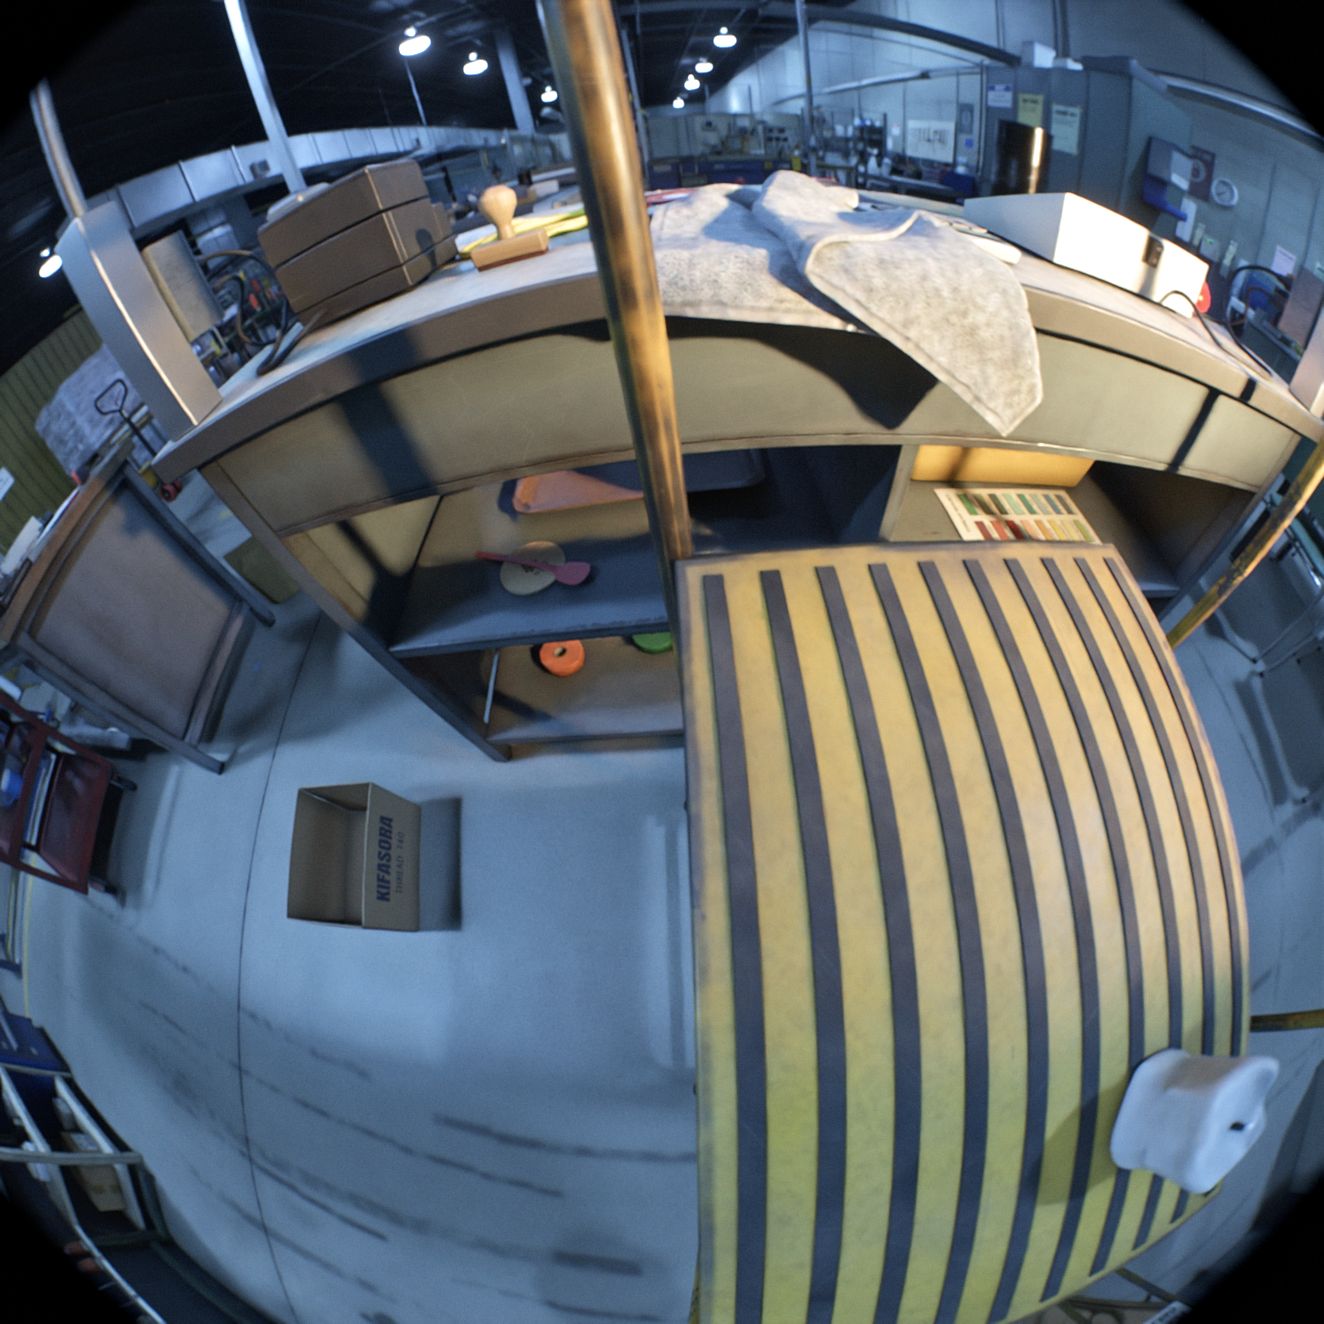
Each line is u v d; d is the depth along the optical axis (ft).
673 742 3.439
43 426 5.985
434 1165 1.876
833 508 2.075
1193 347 0.592
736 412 1.154
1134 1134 0.222
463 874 3.090
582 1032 2.452
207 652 3.846
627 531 2.284
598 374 1.053
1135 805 0.579
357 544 1.952
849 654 0.826
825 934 0.597
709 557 1.072
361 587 1.983
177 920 2.908
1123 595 0.802
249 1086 2.060
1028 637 0.792
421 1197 1.692
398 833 2.999
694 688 0.839
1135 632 0.750
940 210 1.339
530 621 2.074
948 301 0.708
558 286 0.773
